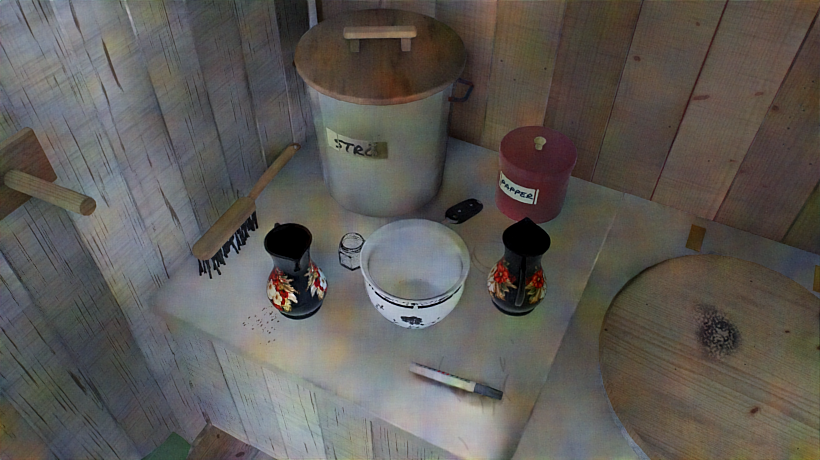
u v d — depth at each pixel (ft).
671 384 3.006
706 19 3.225
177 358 3.984
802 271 3.686
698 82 3.453
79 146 2.772
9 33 2.325
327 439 3.735
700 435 2.832
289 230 3.245
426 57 3.497
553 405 3.097
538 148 3.756
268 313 3.461
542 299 3.377
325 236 3.853
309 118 4.422
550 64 3.800
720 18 3.252
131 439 3.839
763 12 3.083
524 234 3.308
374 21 3.763
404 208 3.935
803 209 3.640
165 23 2.971
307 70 3.407
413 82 3.334
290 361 3.257
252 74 3.679
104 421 3.559
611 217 3.977
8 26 2.313
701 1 3.181
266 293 3.554
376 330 3.390
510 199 3.865
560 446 2.955
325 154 3.787
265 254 3.752
